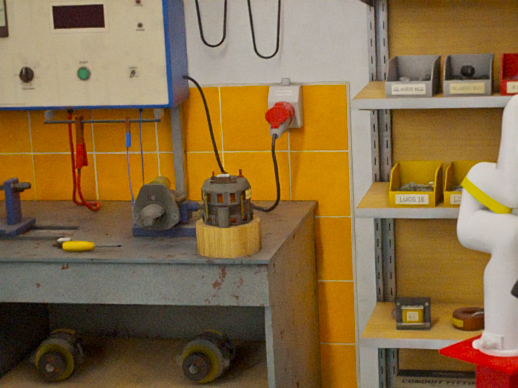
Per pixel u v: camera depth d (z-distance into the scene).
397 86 3.712
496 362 3.108
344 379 4.319
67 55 4.077
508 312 3.136
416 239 4.159
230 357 3.989
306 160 4.190
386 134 4.092
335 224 4.214
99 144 4.324
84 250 3.717
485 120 4.035
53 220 4.109
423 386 4.021
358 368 4.302
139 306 4.385
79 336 4.098
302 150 4.186
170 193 3.783
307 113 4.157
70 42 4.066
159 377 4.030
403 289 4.202
